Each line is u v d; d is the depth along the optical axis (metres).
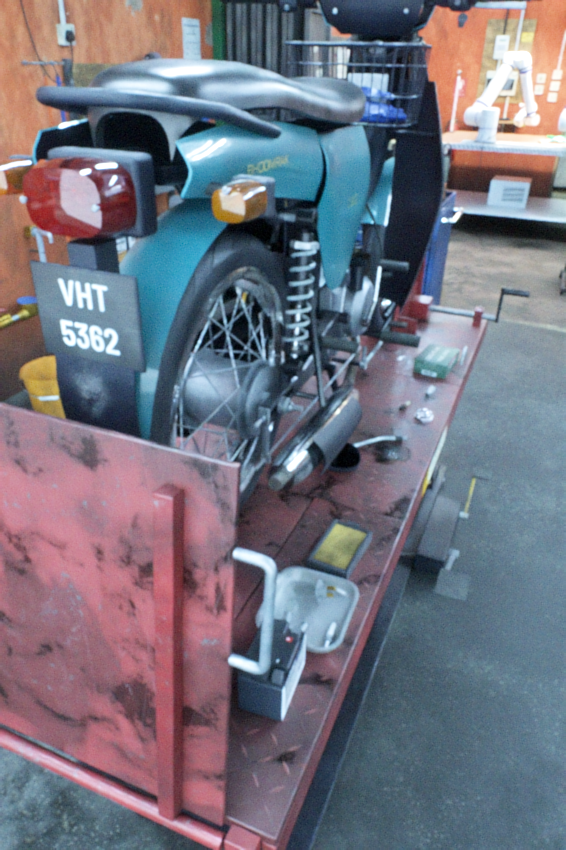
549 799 1.534
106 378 0.794
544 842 1.448
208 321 1.092
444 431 1.728
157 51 3.769
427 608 2.063
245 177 0.724
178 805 0.806
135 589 0.710
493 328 4.270
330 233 1.189
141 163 0.698
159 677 0.713
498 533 2.401
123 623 0.738
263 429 1.145
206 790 0.789
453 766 1.601
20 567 0.776
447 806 1.514
